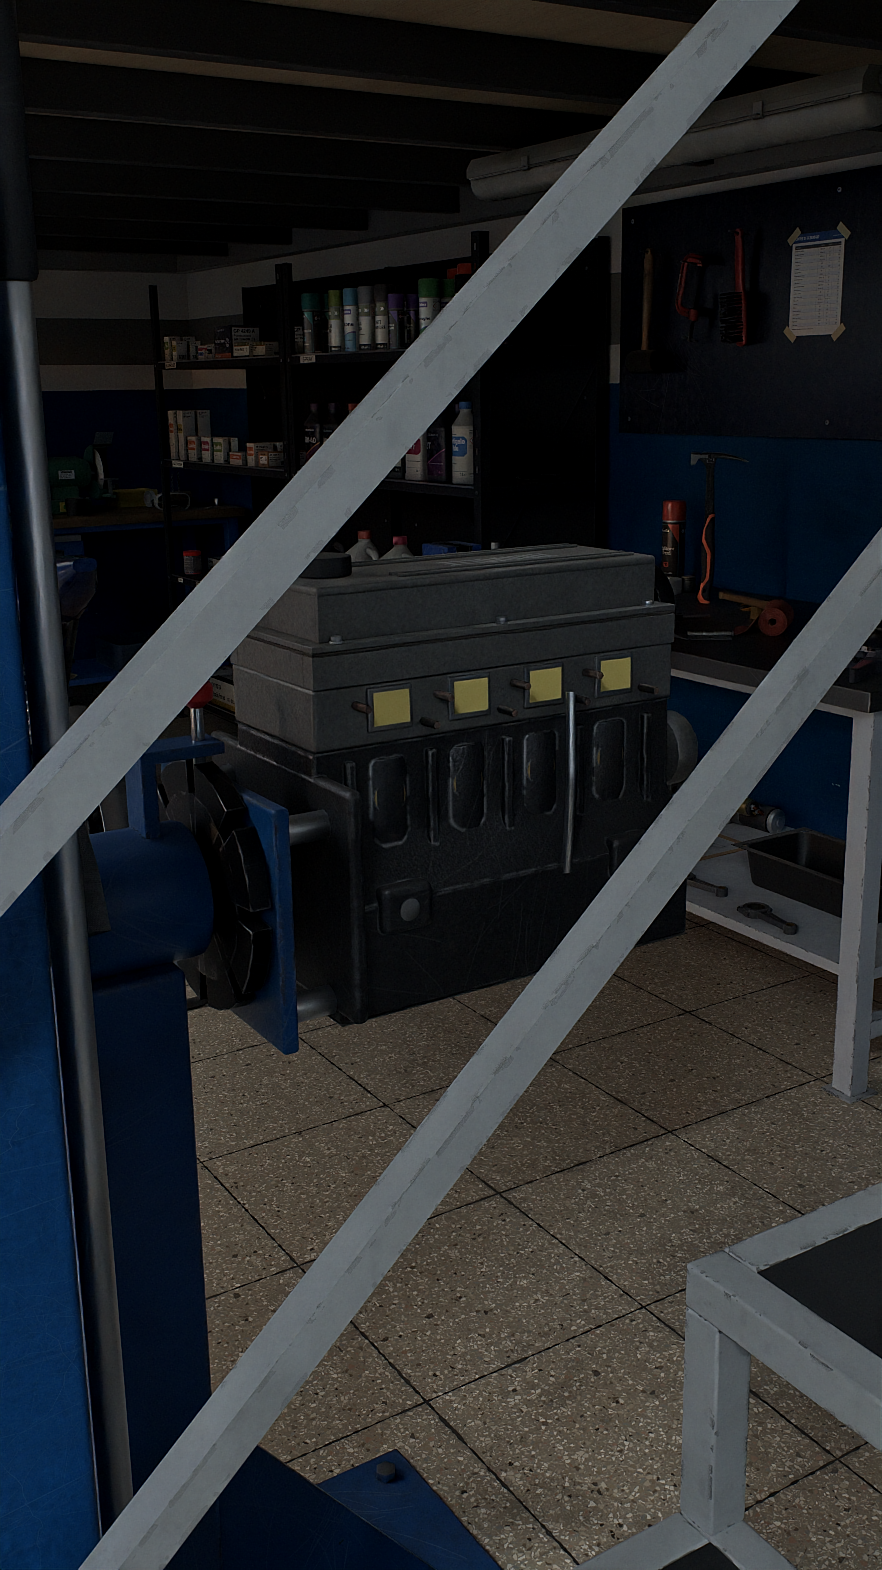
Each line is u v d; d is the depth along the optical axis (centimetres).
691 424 408.1
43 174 406.4
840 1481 193.9
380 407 71.9
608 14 259.6
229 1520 155.9
